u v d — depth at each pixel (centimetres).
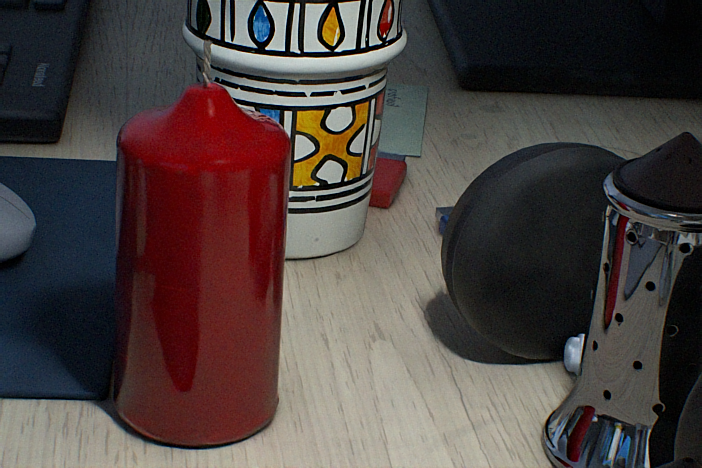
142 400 46.4
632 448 45.5
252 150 43.7
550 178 49.9
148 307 45.0
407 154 70.3
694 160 43.5
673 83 79.8
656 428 45.4
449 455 47.3
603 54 81.9
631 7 90.2
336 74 55.7
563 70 79.3
